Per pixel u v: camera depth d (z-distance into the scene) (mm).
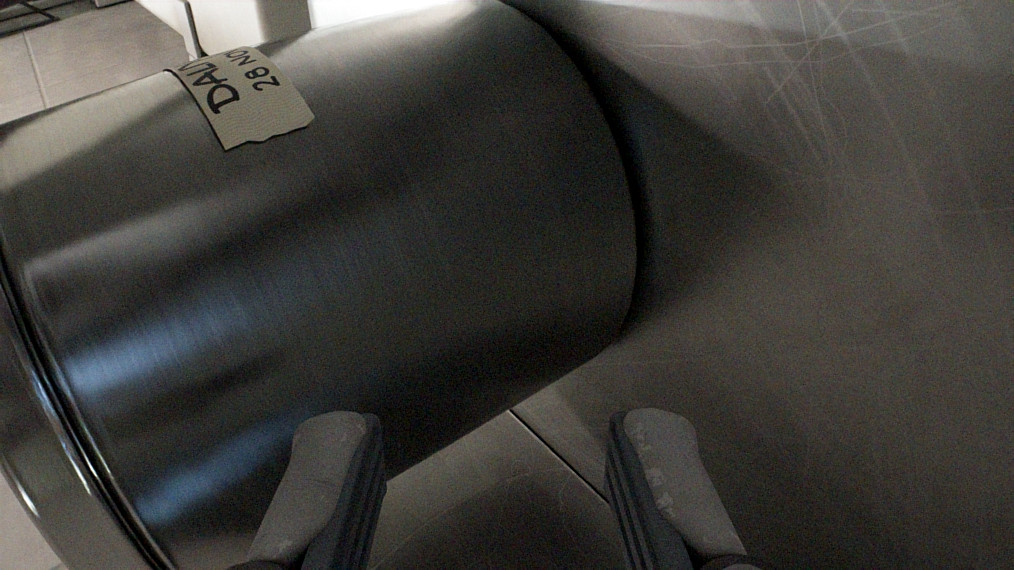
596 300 180
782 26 123
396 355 145
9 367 103
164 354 117
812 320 148
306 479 89
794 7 120
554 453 281
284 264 129
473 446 284
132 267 116
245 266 125
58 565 267
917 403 132
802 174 134
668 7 144
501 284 156
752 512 192
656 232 179
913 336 127
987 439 121
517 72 163
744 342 168
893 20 105
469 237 150
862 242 129
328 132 139
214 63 149
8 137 124
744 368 172
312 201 133
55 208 114
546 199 160
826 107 123
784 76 128
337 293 134
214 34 470
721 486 199
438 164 147
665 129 161
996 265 107
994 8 91
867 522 156
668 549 79
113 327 113
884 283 128
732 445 188
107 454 112
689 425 102
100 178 119
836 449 156
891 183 119
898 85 109
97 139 125
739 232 155
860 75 115
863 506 155
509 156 155
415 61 156
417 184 144
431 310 147
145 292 116
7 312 103
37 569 265
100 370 111
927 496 138
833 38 116
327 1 287
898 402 136
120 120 129
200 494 126
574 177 164
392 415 151
